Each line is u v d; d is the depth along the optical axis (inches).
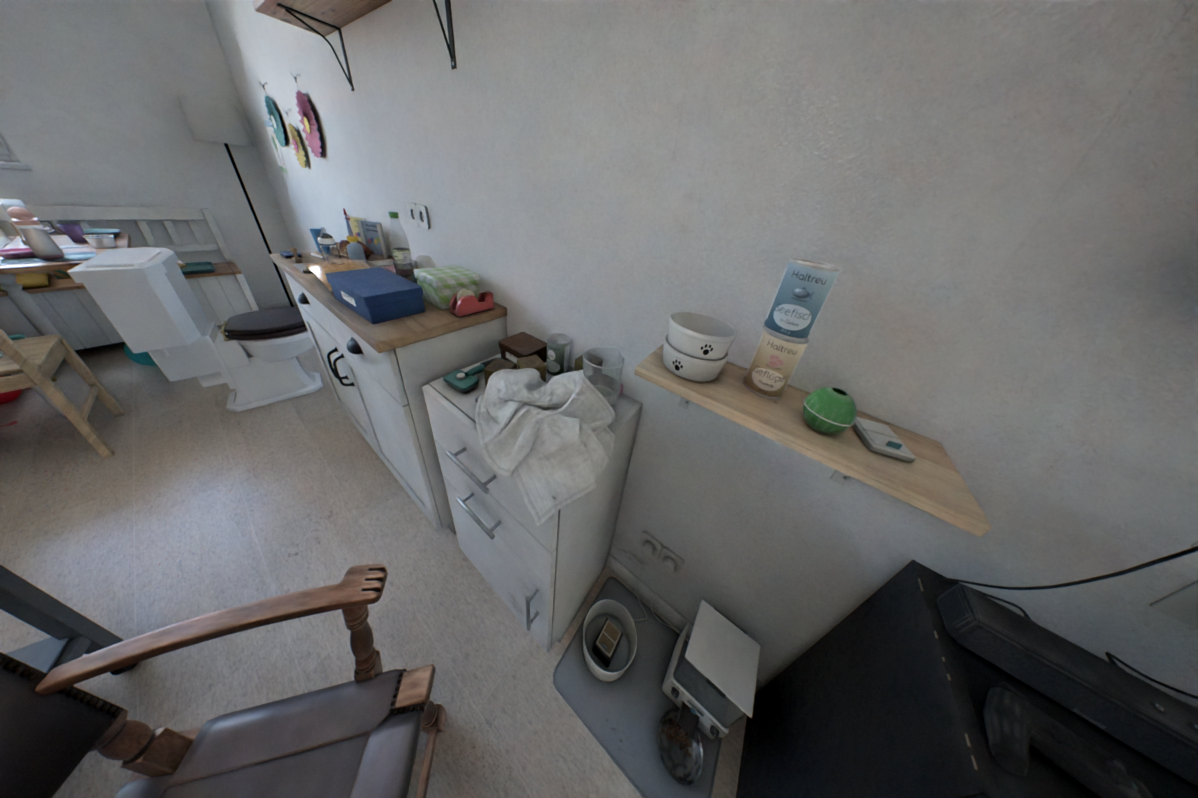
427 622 39.49
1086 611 16.76
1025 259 14.18
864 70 15.33
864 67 15.29
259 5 39.68
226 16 73.55
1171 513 13.83
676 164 22.43
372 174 53.25
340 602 19.49
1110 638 16.48
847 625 24.44
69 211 74.28
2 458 50.82
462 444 28.98
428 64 35.04
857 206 17.23
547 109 27.49
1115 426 14.09
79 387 67.68
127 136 78.33
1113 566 15.56
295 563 43.38
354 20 40.89
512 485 24.92
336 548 45.81
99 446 52.62
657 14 19.95
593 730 32.93
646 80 21.73
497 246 38.61
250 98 84.03
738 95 18.83
